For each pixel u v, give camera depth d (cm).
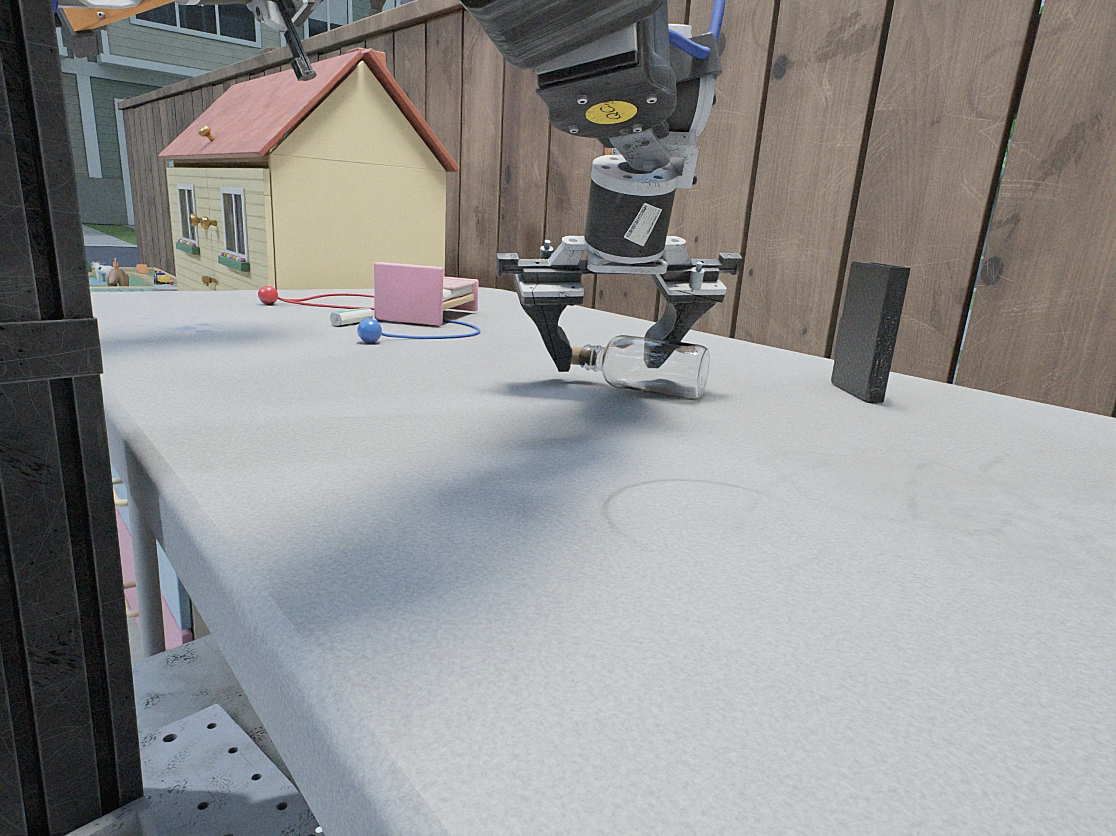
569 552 28.2
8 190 29.7
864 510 34.3
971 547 31.0
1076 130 69.3
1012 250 74.4
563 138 125.3
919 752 18.7
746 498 34.8
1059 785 18.0
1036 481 39.9
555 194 128.8
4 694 33.8
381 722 18.5
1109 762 18.9
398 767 17.1
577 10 30.6
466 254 154.0
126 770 38.8
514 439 41.5
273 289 83.9
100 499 34.7
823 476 38.6
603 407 49.5
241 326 70.4
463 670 20.7
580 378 57.6
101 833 37.8
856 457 42.1
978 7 74.3
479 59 141.6
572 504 32.8
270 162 99.8
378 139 108.0
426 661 21.0
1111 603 27.1
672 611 24.5
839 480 38.1
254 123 110.0
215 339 63.6
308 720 19.7
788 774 17.7
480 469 36.5
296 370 54.4
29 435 32.1
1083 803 17.5
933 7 77.5
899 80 81.0
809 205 91.0
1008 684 21.8
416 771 17.0
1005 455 44.2
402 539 28.5
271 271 103.4
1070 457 44.6
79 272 32.0
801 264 92.8
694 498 34.4
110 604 36.2
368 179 108.5
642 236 47.7
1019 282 74.3
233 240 129.5
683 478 37.0
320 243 106.6
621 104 36.6
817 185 89.8
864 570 28.3
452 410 46.5
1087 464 43.5
